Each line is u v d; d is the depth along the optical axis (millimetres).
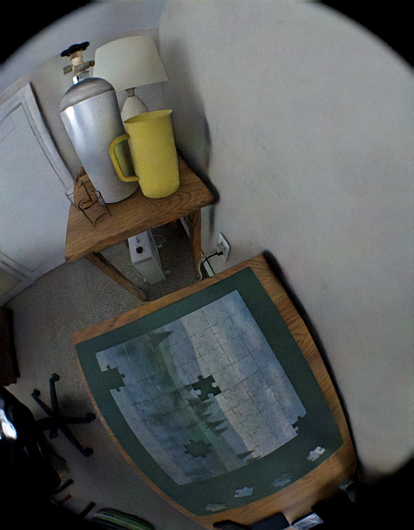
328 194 153
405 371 63
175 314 262
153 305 279
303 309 284
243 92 168
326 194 156
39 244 719
